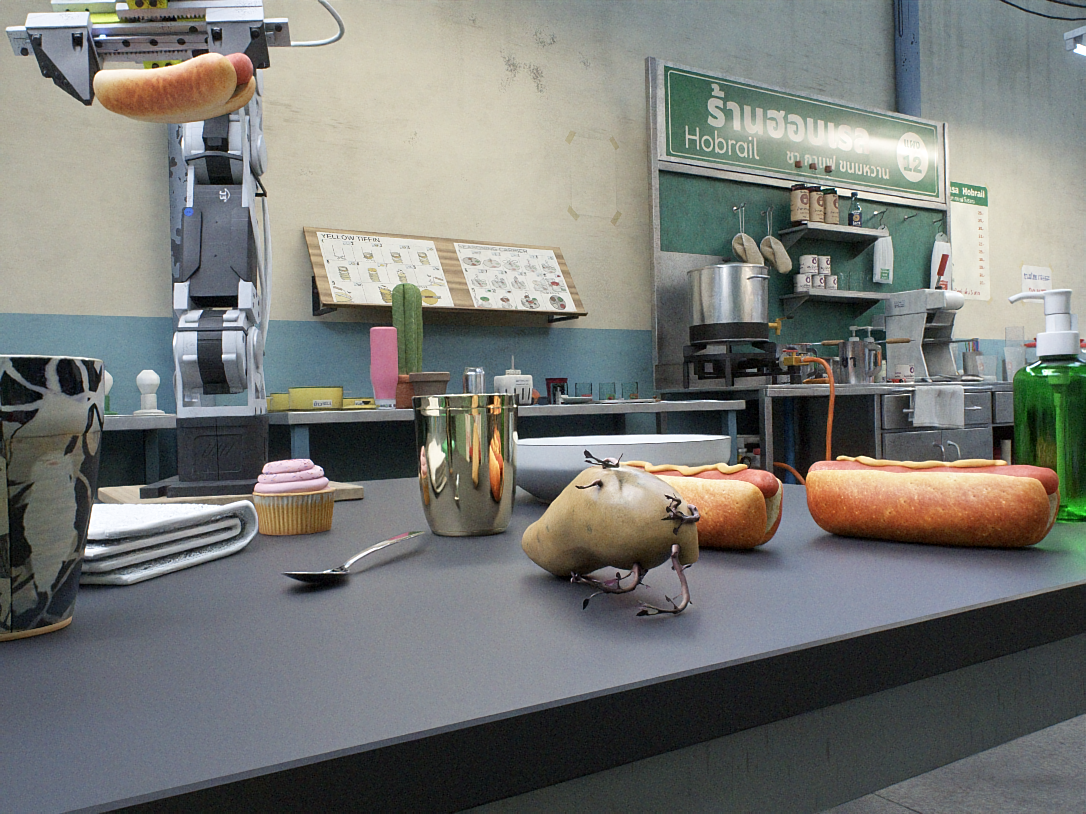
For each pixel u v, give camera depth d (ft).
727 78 12.527
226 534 1.975
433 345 10.701
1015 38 16.969
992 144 16.556
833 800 1.197
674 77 12.032
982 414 12.212
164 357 9.152
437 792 0.862
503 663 1.077
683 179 12.140
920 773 1.292
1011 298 2.196
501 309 10.435
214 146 3.202
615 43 12.133
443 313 10.772
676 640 1.160
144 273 9.063
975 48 16.316
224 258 3.153
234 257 3.147
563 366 11.649
